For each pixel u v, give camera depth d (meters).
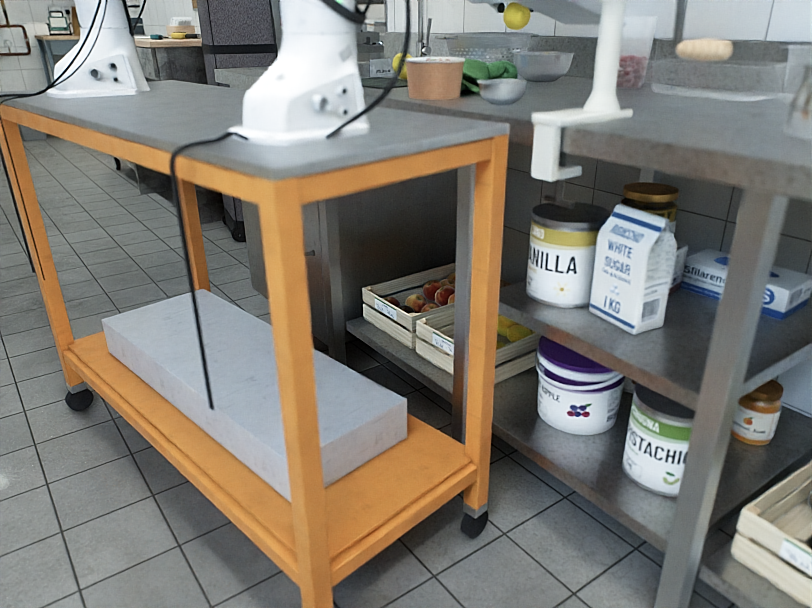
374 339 1.810
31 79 6.184
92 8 1.420
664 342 1.144
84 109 1.243
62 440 1.753
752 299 0.837
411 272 2.075
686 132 0.927
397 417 1.338
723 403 0.904
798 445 1.356
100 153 5.448
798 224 1.411
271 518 1.167
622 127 0.973
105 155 5.369
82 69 1.434
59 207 3.905
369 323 1.905
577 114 1.005
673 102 1.240
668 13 1.530
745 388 1.029
